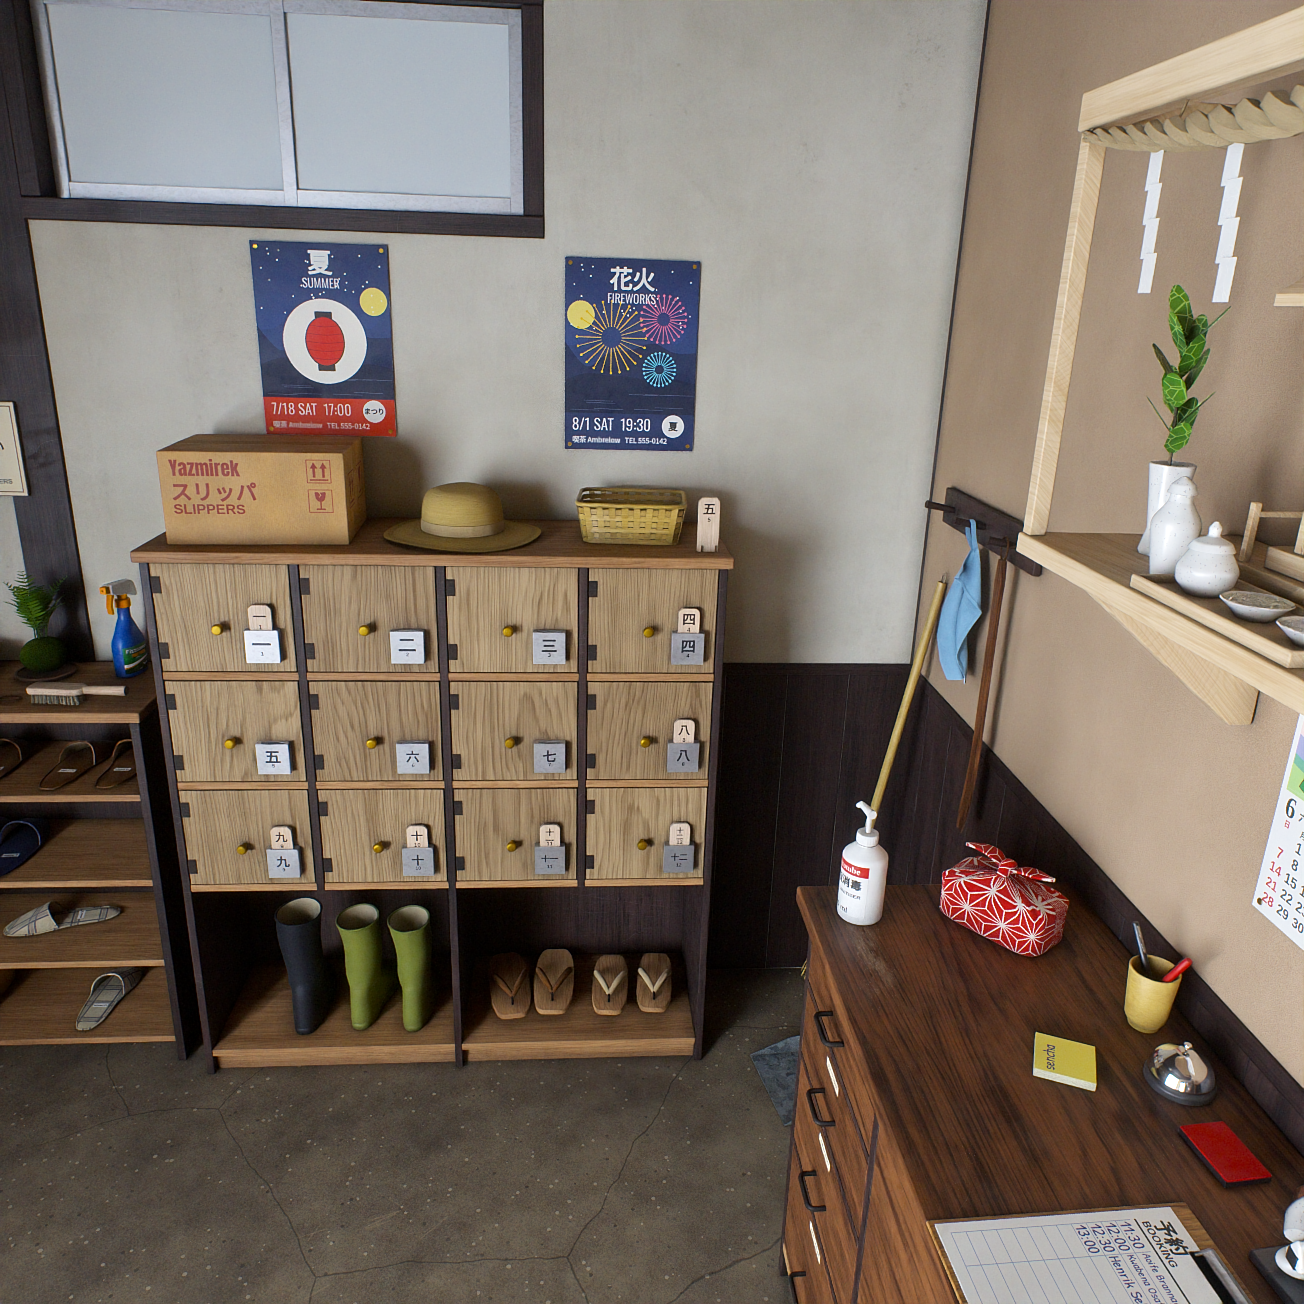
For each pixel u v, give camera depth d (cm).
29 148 211.9
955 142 225.3
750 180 224.6
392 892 273.5
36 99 212.7
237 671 214.8
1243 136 86.0
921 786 256.0
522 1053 253.3
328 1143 227.1
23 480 231.9
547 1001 257.6
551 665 219.0
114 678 237.3
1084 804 175.2
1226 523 137.5
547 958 274.3
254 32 214.9
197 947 234.6
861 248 230.9
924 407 243.6
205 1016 240.7
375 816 227.3
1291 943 124.7
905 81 220.6
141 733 222.9
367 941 245.0
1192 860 144.7
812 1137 173.3
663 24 213.7
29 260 218.5
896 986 149.8
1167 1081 129.5
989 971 153.9
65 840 249.5
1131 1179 117.6
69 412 229.5
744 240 228.5
